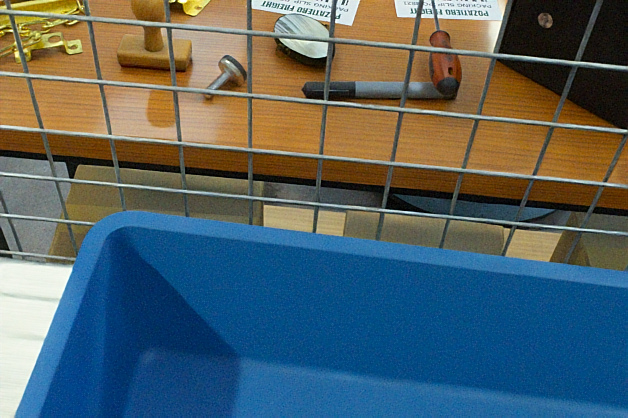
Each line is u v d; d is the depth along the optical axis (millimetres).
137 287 493
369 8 766
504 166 628
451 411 522
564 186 628
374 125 653
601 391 517
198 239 455
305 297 482
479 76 703
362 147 635
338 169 636
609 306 454
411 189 690
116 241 457
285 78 688
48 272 587
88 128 635
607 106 660
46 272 587
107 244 450
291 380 532
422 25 751
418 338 498
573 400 527
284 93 675
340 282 468
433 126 656
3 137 642
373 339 505
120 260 469
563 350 490
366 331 500
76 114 645
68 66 686
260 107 661
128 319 504
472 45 734
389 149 635
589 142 652
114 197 1041
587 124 667
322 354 524
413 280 458
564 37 653
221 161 641
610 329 469
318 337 511
